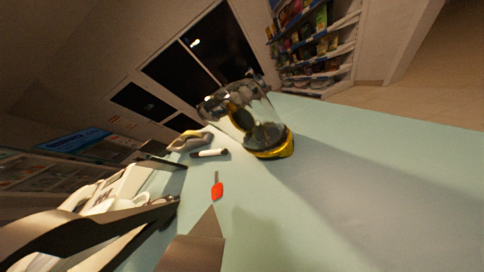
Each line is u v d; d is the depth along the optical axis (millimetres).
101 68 1540
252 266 70
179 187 184
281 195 95
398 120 95
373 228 59
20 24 982
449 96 665
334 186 81
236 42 1652
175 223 128
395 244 52
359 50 931
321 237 65
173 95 2031
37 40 1147
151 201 130
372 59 915
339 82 1228
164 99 2037
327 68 1116
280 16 1045
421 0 571
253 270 69
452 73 767
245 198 109
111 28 1291
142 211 58
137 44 1432
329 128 125
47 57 1342
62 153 1580
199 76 1904
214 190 136
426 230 51
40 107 1749
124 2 1176
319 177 91
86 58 1437
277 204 91
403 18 655
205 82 1998
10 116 1733
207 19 1418
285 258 66
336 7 833
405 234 53
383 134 92
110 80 1663
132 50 1465
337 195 76
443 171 62
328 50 982
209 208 73
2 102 1524
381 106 842
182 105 2197
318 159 103
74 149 1685
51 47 1273
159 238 123
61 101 1744
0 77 1252
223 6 1362
